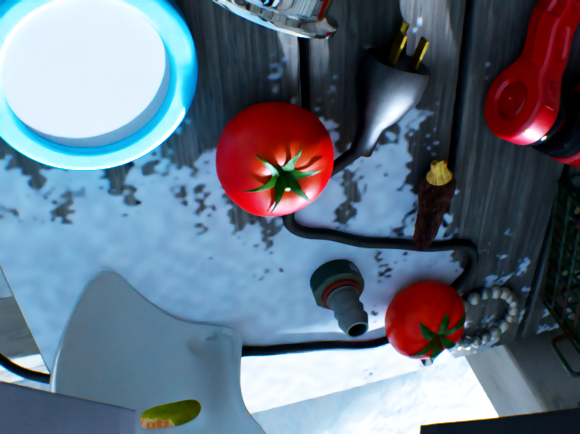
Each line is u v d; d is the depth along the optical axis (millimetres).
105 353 384
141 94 302
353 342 489
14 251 355
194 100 331
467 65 367
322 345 475
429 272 466
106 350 384
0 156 317
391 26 336
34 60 276
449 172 391
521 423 96
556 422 86
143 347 405
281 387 502
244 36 317
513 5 347
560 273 484
